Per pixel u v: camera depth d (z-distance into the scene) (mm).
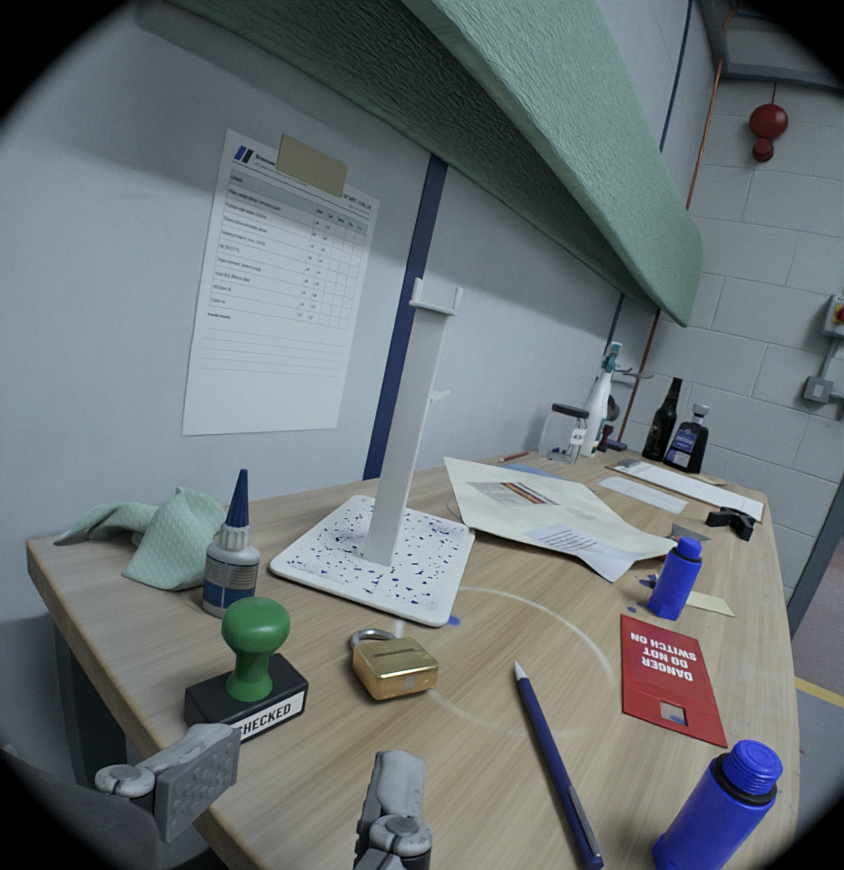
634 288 1467
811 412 1655
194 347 441
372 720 237
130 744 509
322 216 509
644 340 1881
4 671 370
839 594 3003
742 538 708
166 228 385
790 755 259
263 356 507
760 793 155
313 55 409
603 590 443
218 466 507
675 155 1503
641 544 552
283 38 380
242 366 491
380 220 579
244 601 206
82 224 332
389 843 76
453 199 676
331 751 212
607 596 433
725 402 1828
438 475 685
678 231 1388
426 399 350
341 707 241
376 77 473
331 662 272
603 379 1078
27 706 395
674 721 280
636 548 543
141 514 314
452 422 874
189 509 320
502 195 732
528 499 666
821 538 1640
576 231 991
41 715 409
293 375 548
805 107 1548
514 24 448
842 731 1534
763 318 1728
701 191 1814
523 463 882
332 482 662
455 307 332
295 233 490
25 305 319
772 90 1608
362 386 649
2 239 291
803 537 1688
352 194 531
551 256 984
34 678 397
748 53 1633
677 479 1052
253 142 418
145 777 84
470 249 748
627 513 714
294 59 404
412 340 344
